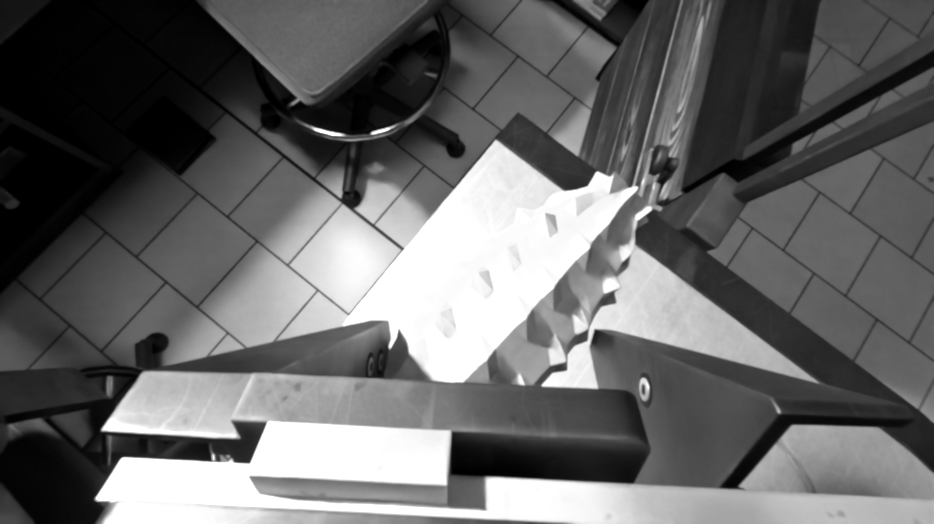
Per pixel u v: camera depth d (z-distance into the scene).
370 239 1.216
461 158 1.274
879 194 1.334
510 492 0.055
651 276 0.395
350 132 0.973
